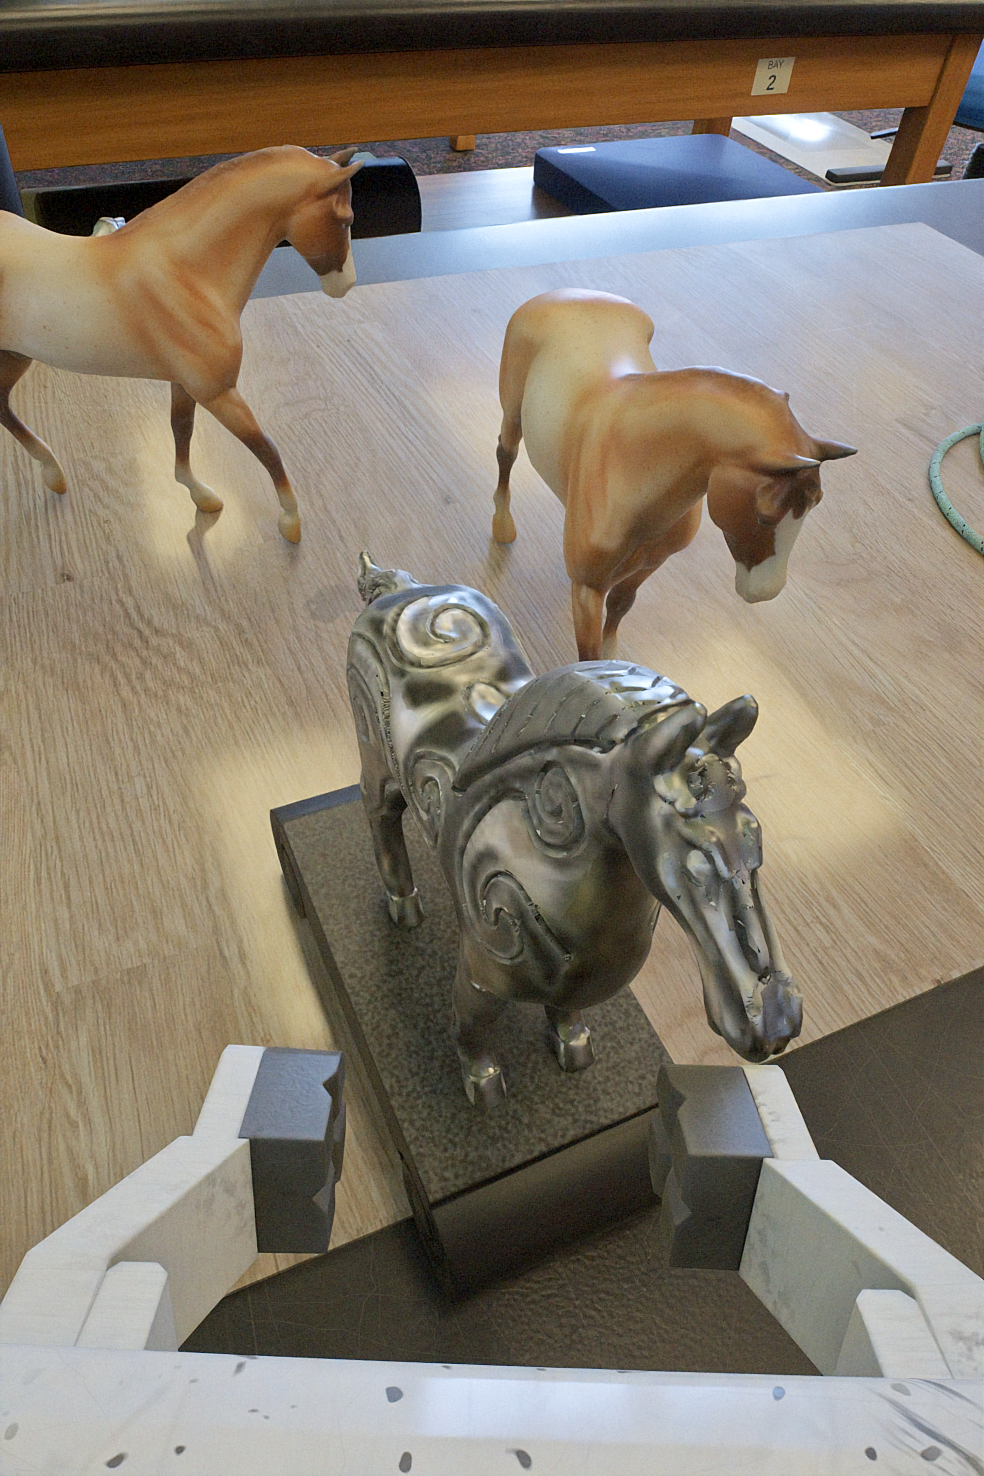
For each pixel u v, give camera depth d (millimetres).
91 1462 65
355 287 618
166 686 374
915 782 364
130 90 1196
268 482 468
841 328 622
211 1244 103
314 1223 110
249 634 396
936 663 410
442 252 673
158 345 364
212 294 355
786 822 348
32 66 1108
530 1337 239
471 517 459
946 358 603
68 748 351
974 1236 261
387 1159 262
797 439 235
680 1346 240
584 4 1299
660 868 130
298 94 1274
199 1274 102
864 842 344
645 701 131
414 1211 249
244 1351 232
